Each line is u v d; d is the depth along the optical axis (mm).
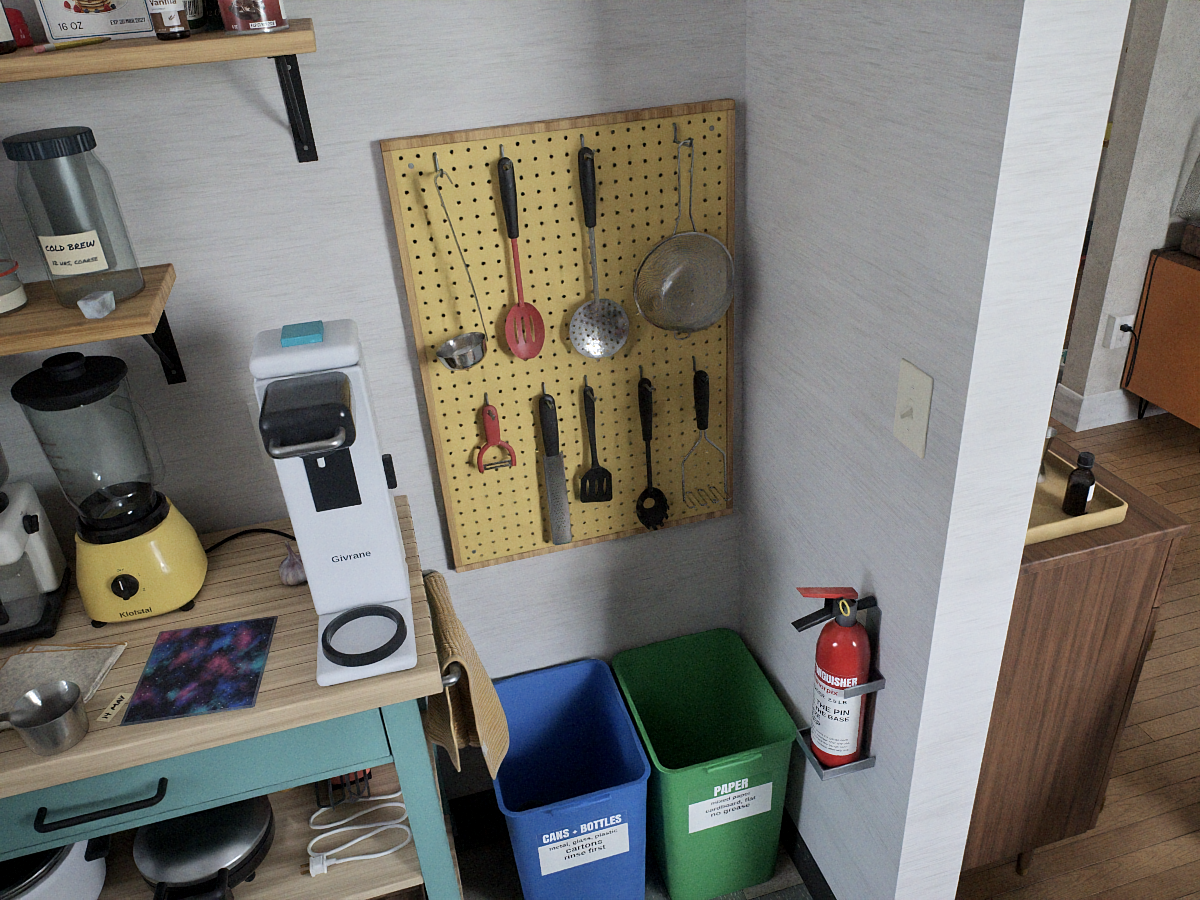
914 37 1042
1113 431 3458
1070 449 1648
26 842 1233
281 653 1296
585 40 1396
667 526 1834
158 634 1351
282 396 1081
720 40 1450
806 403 1498
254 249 1408
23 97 1239
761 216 1529
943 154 1032
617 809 1684
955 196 1025
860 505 1384
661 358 1659
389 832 1546
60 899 1366
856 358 1311
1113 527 1439
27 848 1240
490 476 1677
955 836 1494
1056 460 1573
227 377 1488
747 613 1981
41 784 1158
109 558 1328
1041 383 1095
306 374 1150
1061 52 904
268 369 1131
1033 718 1572
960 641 1273
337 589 1302
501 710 1604
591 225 1484
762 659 1944
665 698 2037
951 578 1209
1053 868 1928
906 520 1262
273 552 1516
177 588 1373
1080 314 3346
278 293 1448
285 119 1337
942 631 1253
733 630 1993
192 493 1563
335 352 1142
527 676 1912
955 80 988
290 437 1049
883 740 1459
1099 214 3171
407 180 1400
